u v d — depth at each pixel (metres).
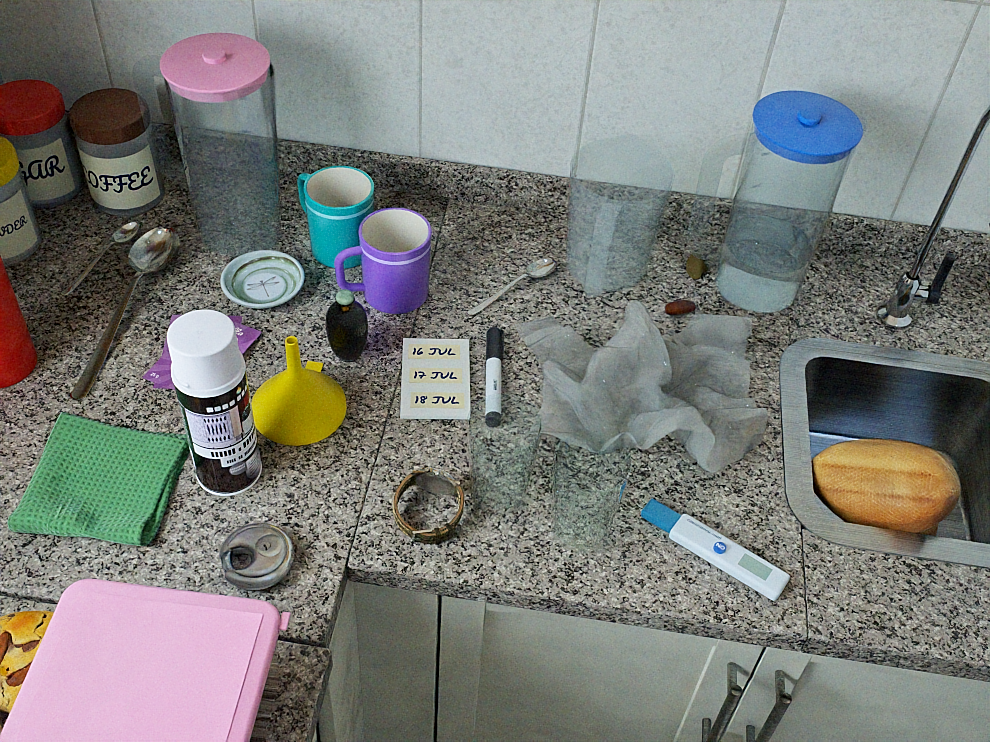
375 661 1.196
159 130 1.391
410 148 1.377
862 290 1.326
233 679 0.829
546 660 1.155
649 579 1.028
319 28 1.270
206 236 1.327
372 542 1.039
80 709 0.806
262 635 0.857
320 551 1.029
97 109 1.274
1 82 1.389
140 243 1.291
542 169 1.371
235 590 0.995
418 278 1.223
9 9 1.313
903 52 1.186
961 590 1.039
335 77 1.316
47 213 1.340
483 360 1.211
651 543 1.056
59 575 0.996
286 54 1.302
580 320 1.263
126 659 0.835
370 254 1.193
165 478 1.067
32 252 1.290
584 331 1.251
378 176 1.394
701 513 1.084
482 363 1.207
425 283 1.244
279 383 1.107
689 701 1.175
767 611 1.011
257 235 1.334
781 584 1.016
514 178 1.365
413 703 1.259
